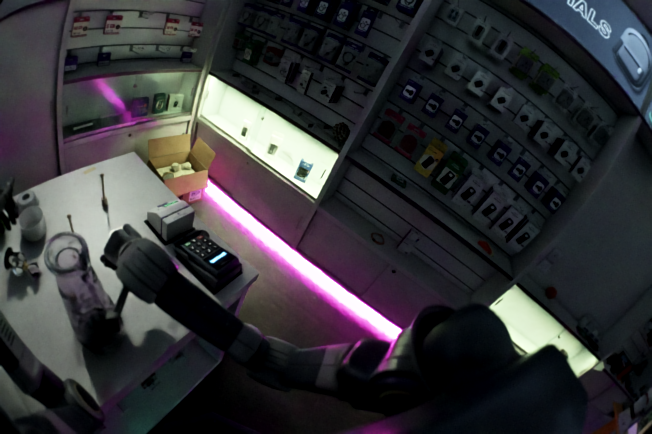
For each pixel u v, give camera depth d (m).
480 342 0.190
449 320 0.219
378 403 0.245
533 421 0.106
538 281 1.407
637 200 0.903
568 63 0.916
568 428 0.105
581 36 0.687
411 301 1.643
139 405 0.731
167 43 1.413
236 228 1.942
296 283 1.813
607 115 0.884
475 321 0.206
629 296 1.051
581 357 1.314
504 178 1.323
